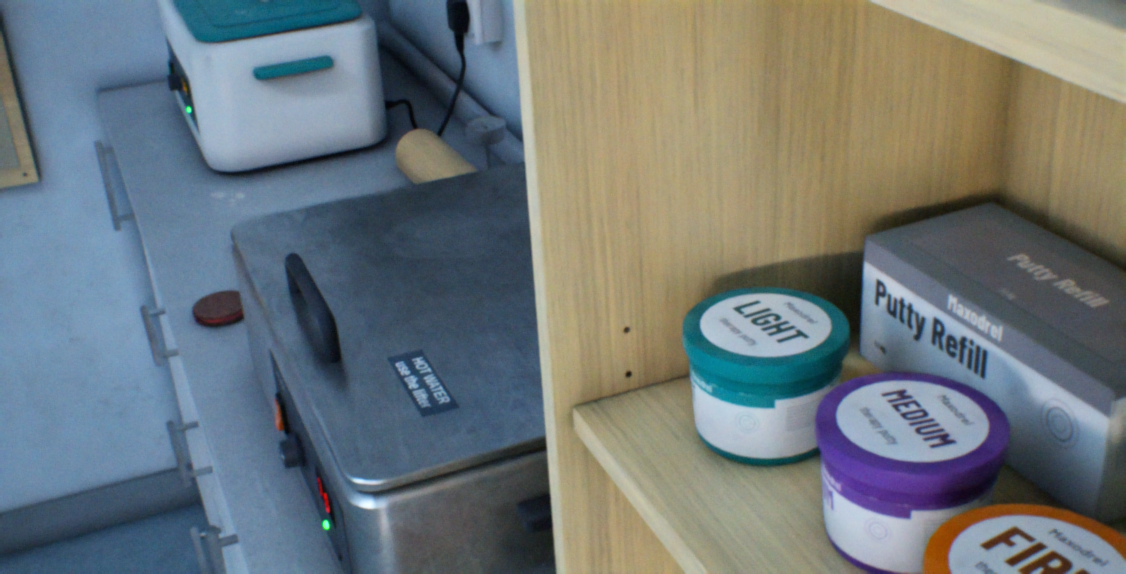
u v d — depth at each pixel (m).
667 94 0.778
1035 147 0.862
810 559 0.699
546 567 1.042
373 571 0.991
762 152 0.820
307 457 1.133
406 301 1.197
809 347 0.749
